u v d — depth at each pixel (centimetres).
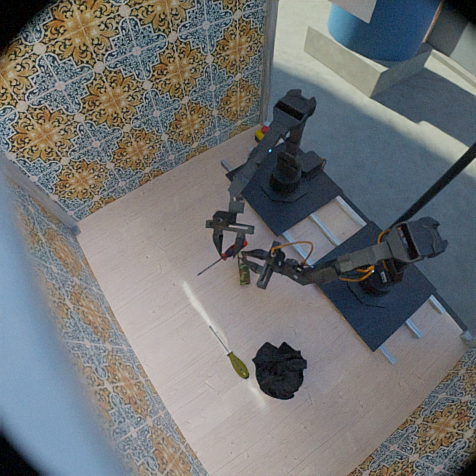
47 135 77.0
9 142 70.4
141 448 55.8
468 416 63.6
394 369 92.8
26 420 6.3
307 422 86.0
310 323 99.1
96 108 80.9
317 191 118.9
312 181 121.0
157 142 107.7
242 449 82.4
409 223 63.9
